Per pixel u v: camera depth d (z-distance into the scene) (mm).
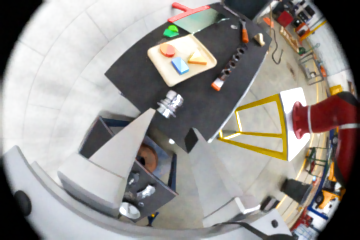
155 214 1219
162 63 292
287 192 988
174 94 248
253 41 327
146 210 467
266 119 1303
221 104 308
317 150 1258
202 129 304
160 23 407
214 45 320
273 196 1219
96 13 139
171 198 473
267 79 1341
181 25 313
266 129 1295
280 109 308
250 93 1322
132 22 293
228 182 54
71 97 315
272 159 1268
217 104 308
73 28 116
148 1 230
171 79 290
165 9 327
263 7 233
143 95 309
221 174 60
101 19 177
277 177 1246
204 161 81
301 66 1407
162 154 997
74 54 200
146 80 311
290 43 1384
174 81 289
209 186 61
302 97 287
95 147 485
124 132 54
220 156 1275
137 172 468
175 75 292
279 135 546
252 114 1306
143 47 319
